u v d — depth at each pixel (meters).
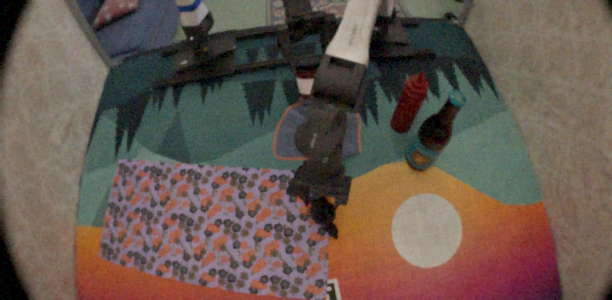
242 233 0.615
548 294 0.514
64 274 0.487
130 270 0.562
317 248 0.602
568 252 0.515
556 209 0.583
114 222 0.612
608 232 0.376
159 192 0.653
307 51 0.856
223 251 0.596
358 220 0.632
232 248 0.599
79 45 0.661
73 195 0.613
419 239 0.609
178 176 0.674
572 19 0.424
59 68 0.568
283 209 0.641
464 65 0.846
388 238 0.613
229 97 0.781
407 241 0.608
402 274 0.575
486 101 0.782
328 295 0.558
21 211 0.383
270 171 0.682
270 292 0.558
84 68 0.698
